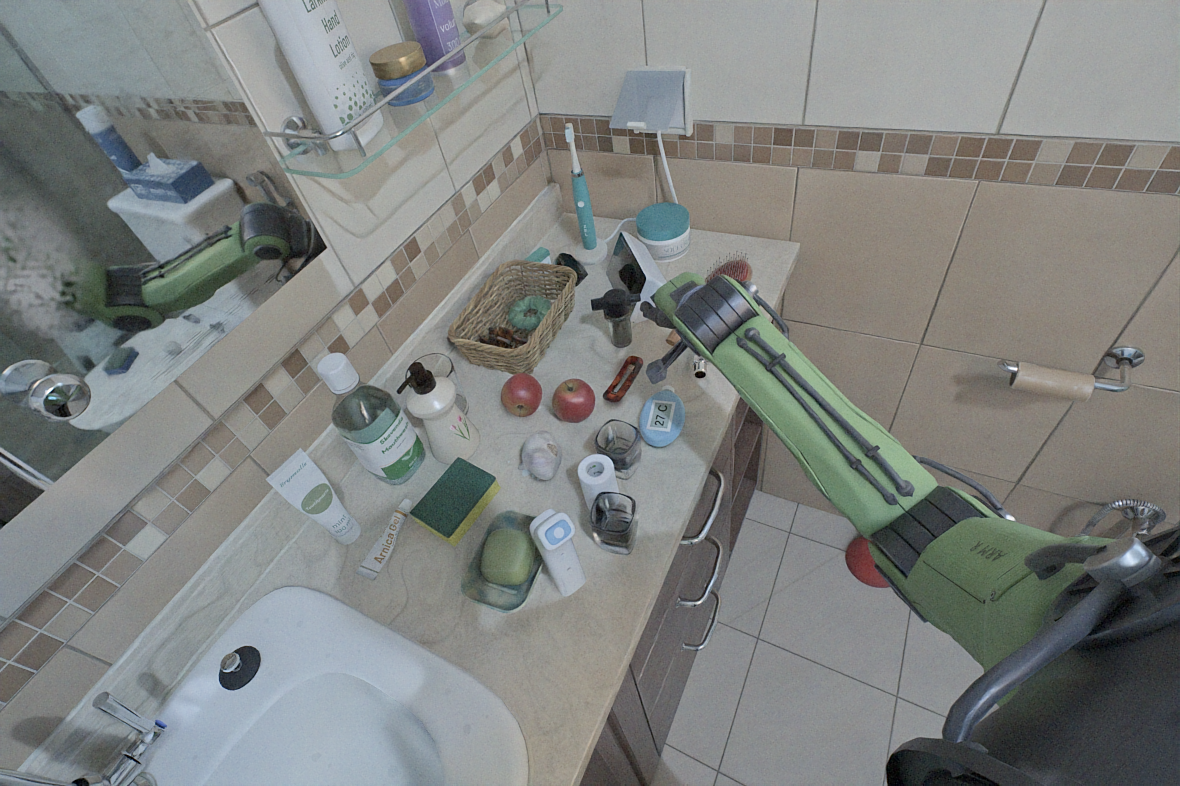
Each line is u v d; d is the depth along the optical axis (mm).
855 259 1027
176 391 642
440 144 906
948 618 332
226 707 649
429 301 968
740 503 1539
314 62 580
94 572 613
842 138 894
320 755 712
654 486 765
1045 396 1047
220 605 734
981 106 784
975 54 747
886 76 809
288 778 691
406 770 693
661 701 1055
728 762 1266
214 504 714
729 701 1343
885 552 454
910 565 436
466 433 822
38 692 593
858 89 837
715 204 1078
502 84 1001
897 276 1013
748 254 1050
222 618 741
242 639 700
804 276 1100
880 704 1287
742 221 1077
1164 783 116
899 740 1239
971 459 1231
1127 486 1102
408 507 798
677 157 1051
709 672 1391
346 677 663
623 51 954
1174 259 807
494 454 848
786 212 1024
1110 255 839
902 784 180
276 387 751
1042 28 701
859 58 809
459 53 753
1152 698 131
